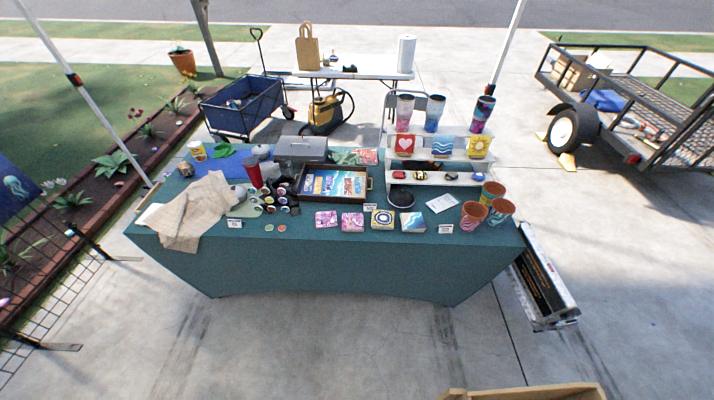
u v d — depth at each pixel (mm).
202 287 1635
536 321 1573
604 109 2775
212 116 2723
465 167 1592
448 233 1241
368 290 1601
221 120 2725
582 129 2595
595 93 2902
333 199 1351
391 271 1400
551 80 3376
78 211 2273
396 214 1321
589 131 2596
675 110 2838
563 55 3124
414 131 1408
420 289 1555
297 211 1311
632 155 2207
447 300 1658
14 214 1408
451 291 1555
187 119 3394
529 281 1491
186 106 3642
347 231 1239
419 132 1401
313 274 1460
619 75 3534
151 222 1251
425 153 1409
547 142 3070
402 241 1206
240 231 1236
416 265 1343
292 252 1292
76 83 1777
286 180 1428
